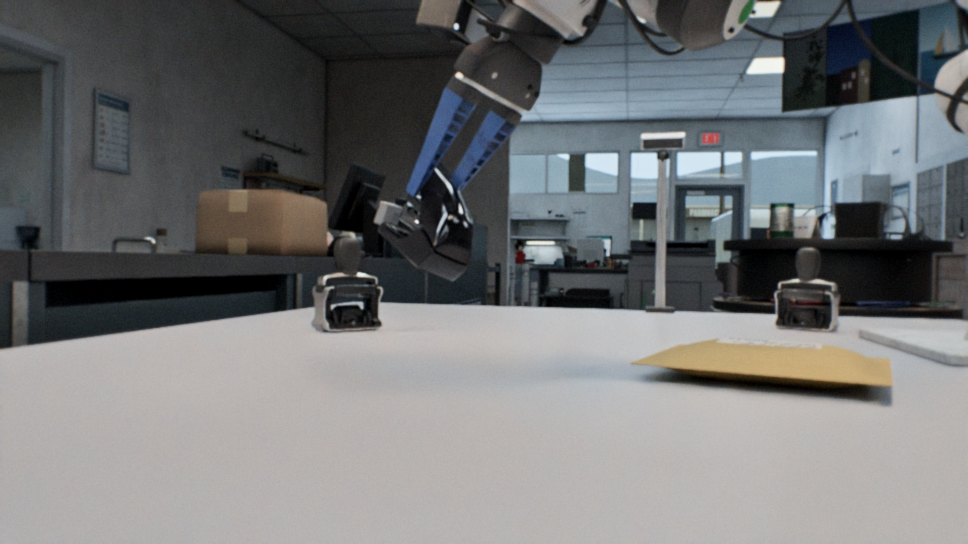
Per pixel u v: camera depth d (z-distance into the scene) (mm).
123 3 4539
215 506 295
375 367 683
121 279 1703
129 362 687
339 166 7522
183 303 1285
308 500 304
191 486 320
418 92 7354
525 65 673
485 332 1041
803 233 2212
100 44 4350
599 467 361
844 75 5175
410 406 504
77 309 1039
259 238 1755
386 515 288
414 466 357
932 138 6450
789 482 342
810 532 277
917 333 1005
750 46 6822
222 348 805
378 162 7439
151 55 4812
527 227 10768
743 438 427
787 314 1188
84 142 4239
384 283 2245
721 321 1328
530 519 286
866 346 945
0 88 8321
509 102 707
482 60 626
